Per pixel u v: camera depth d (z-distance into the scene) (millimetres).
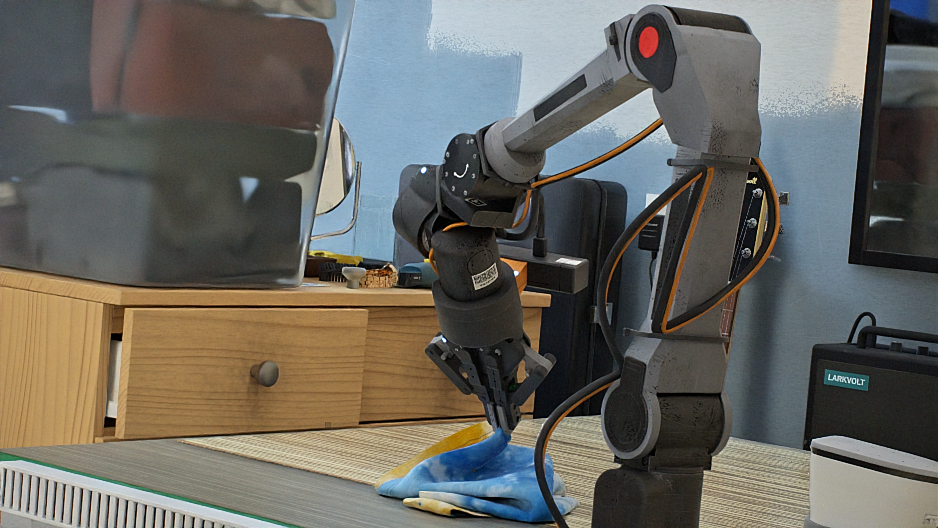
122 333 2747
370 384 2928
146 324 2578
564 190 3324
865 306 3167
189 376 2637
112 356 2625
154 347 2591
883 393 2917
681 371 1674
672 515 1676
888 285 3143
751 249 3175
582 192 3302
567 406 1673
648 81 1715
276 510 1918
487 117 3637
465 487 1990
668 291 1646
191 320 2631
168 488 1986
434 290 1956
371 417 2936
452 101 3688
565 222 3322
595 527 1679
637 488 1654
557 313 3329
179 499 1949
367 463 2236
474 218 1894
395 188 3769
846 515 1905
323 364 2807
